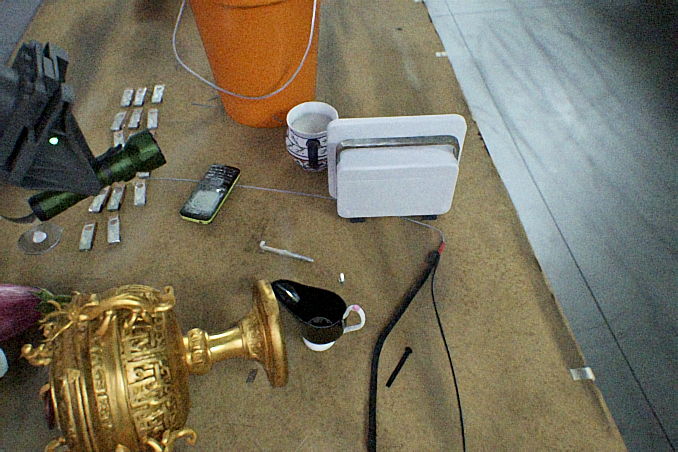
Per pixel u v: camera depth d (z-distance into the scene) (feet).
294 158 3.119
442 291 2.606
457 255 2.754
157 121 3.515
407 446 2.121
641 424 5.206
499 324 2.479
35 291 2.450
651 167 7.588
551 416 2.194
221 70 3.244
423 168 2.631
